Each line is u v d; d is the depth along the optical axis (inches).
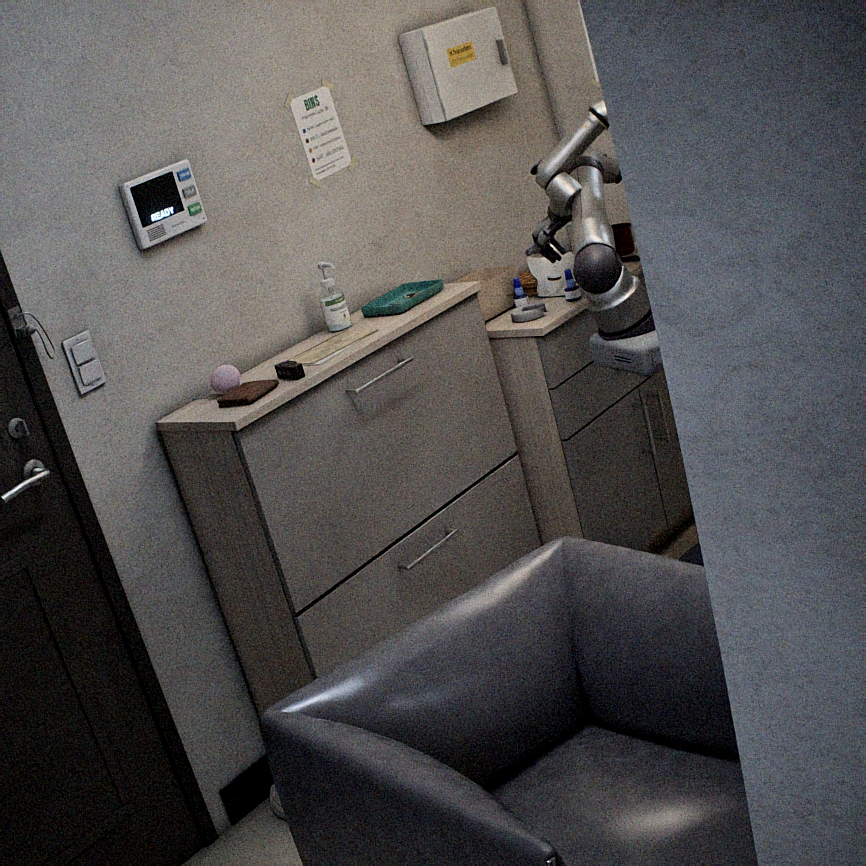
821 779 42.12
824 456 36.98
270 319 131.09
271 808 132.04
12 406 111.17
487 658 90.90
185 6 121.08
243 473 117.02
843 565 38.15
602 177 134.51
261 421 117.05
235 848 127.34
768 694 42.00
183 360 123.77
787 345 36.17
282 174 131.02
